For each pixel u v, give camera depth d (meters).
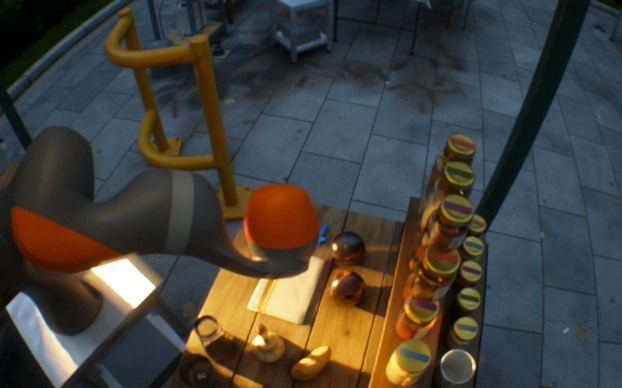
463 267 0.945
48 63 3.416
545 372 1.636
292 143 2.617
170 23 3.870
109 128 2.733
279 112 2.823
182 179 0.570
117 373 1.387
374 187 2.388
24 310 0.947
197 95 2.964
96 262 0.492
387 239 1.177
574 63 3.630
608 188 2.436
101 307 0.988
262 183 2.393
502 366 1.679
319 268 1.103
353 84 3.063
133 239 0.514
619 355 1.637
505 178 1.134
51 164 0.449
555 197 2.368
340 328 0.999
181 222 0.548
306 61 3.273
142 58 1.452
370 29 3.705
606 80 3.485
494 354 1.722
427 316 0.741
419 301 0.761
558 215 2.271
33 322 0.927
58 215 0.445
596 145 2.741
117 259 0.521
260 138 2.646
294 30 3.000
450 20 3.978
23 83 3.137
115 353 1.443
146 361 1.437
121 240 0.502
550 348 1.717
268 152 2.561
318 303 1.044
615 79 3.537
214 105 1.696
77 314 0.908
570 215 2.272
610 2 5.300
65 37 3.664
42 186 0.436
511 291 1.942
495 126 2.801
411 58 3.361
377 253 1.146
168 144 2.563
